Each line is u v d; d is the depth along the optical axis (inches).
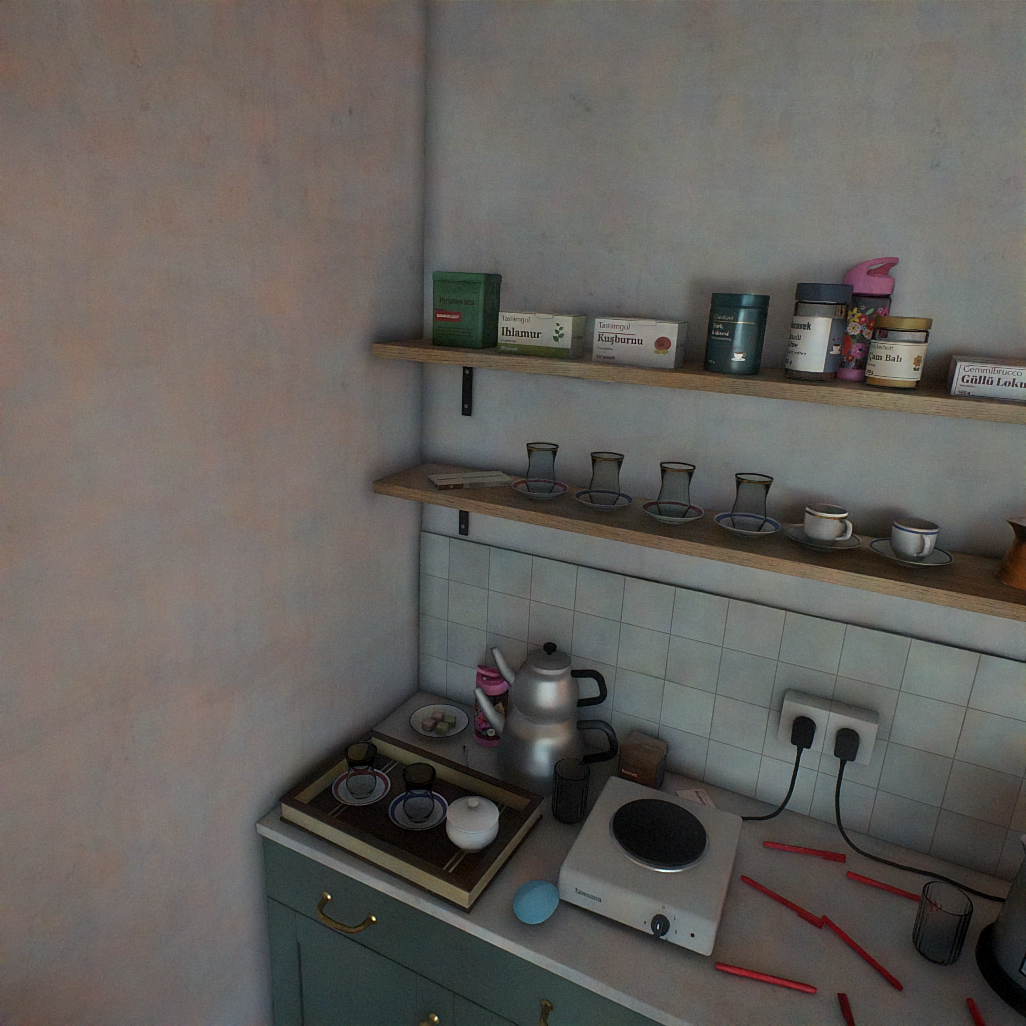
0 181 31.21
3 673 34.94
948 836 51.45
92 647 38.88
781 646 53.44
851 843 52.04
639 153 49.93
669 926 43.70
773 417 50.25
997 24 40.07
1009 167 41.33
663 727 59.44
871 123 43.70
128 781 42.42
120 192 35.94
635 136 49.78
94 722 39.77
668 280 51.13
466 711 67.21
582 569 59.20
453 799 55.53
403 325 58.32
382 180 53.05
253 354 45.18
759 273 48.43
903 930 46.16
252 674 49.97
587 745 63.09
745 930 45.65
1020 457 44.47
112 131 35.08
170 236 38.76
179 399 41.01
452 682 68.20
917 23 41.59
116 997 44.38
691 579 55.77
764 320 44.18
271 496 48.65
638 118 49.42
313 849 50.50
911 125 42.86
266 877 53.99
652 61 48.18
